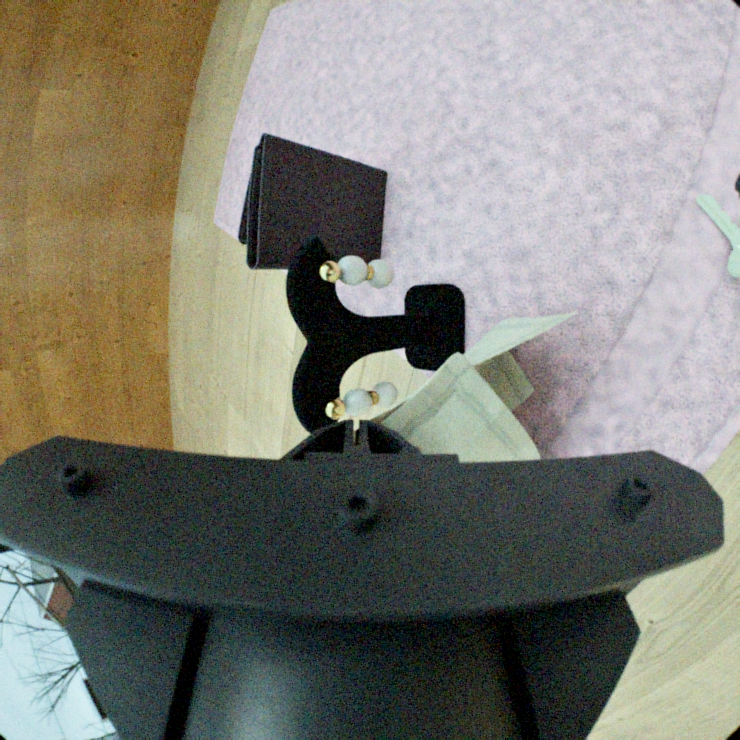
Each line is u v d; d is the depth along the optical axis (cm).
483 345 16.4
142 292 64.6
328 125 28.5
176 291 65.0
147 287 65.0
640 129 12.8
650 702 14.0
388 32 21.9
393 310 26.8
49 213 44.4
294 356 37.6
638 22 10.3
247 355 45.5
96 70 37.5
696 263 12.5
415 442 12.2
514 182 18.6
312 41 28.1
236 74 40.3
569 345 18.1
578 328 17.6
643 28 10.3
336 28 25.6
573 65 14.0
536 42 14.9
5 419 50.1
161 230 61.9
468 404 12.3
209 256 50.8
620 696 15.9
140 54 41.2
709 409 12.9
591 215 15.9
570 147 15.8
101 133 44.6
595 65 13.2
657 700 13.7
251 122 37.6
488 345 15.7
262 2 34.2
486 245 20.7
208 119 47.9
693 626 12.9
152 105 48.3
